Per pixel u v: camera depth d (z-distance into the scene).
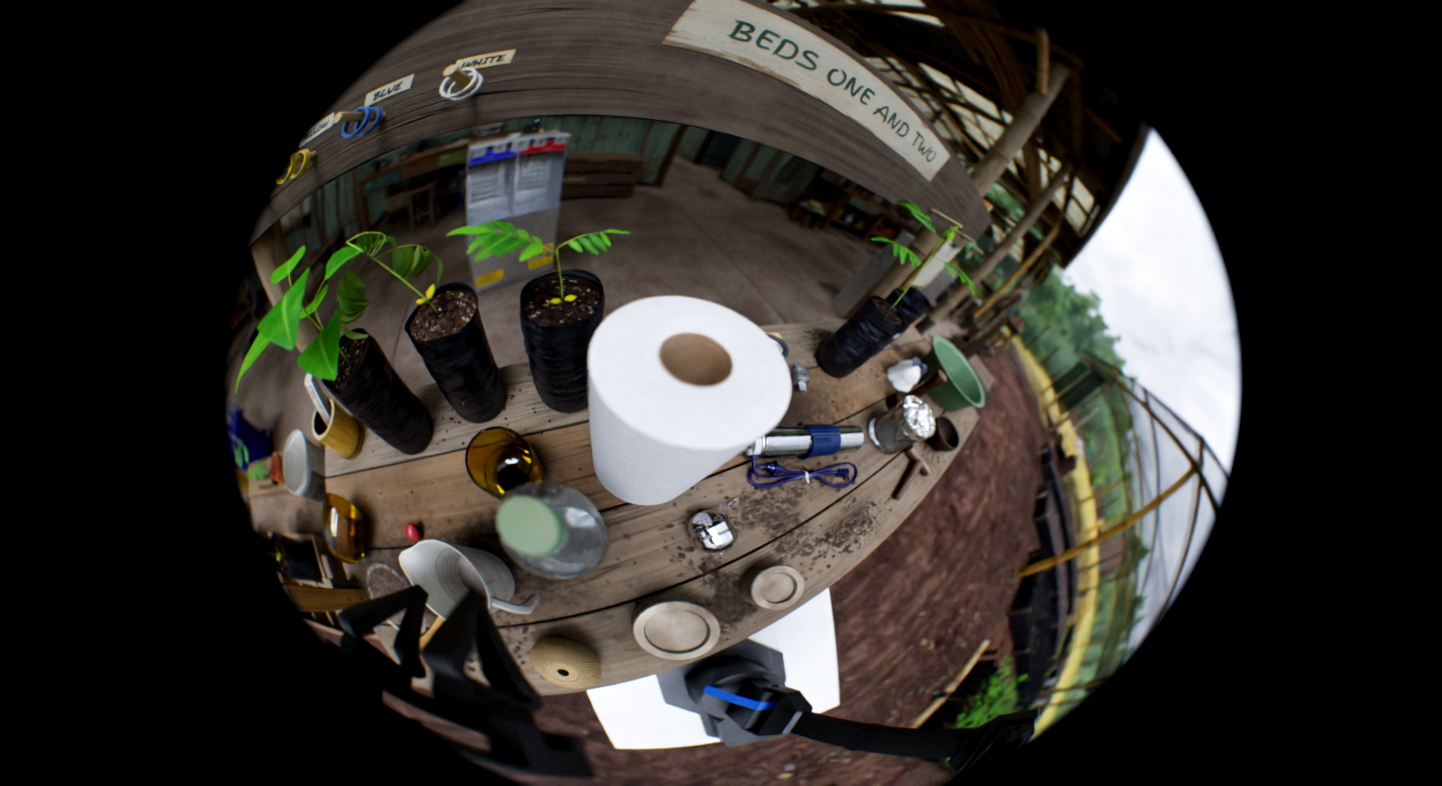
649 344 0.176
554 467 0.306
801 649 0.301
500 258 0.994
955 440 0.575
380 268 0.768
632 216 1.955
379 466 0.167
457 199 1.441
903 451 0.542
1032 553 1.313
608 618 0.212
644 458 0.171
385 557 0.095
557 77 0.074
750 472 0.392
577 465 0.321
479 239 0.127
